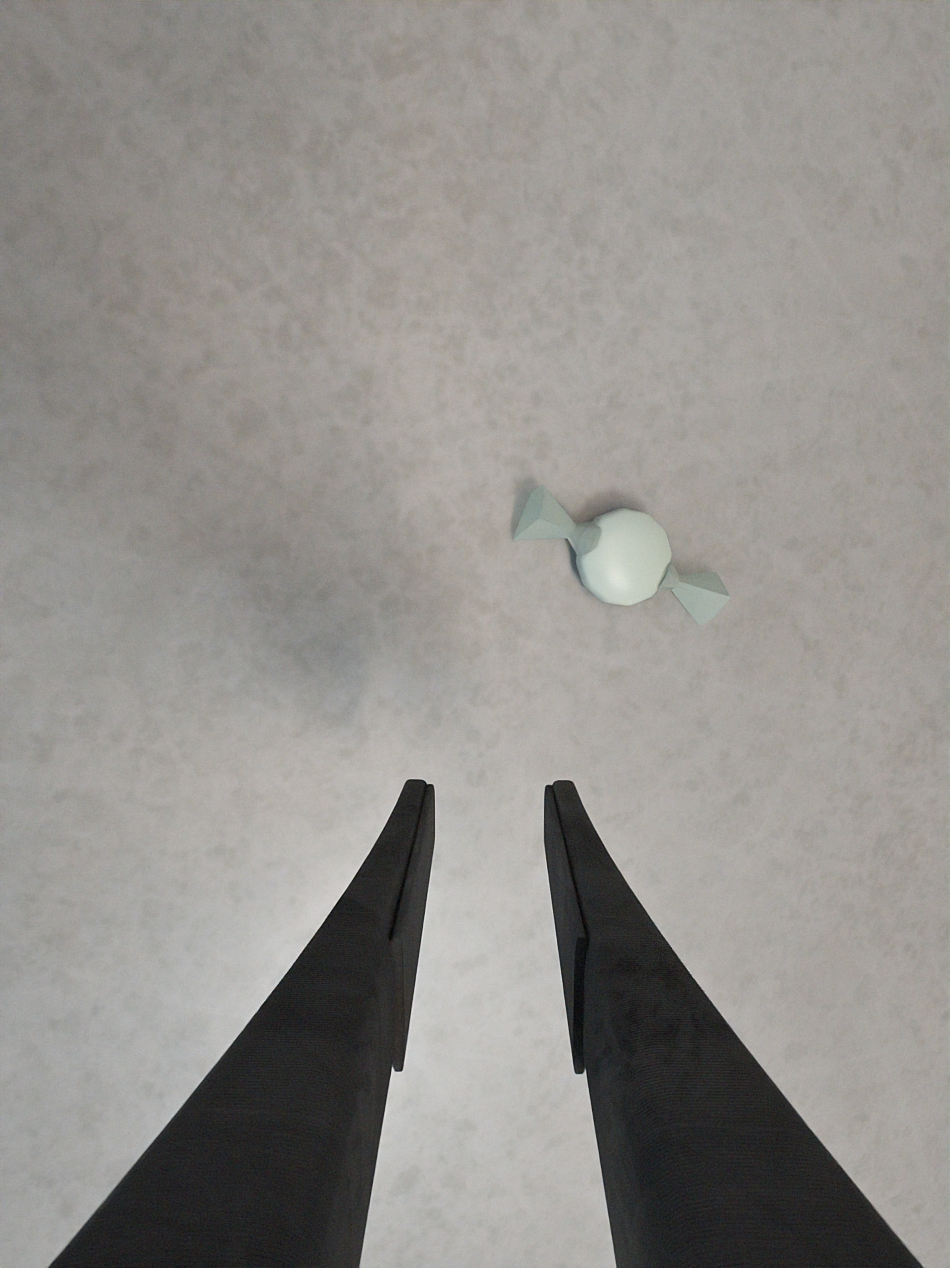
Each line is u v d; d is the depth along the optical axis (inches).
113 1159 7.45
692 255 7.65
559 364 7.49
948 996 9.31
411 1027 7.93
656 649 8.03
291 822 7.44
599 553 7.43
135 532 6.87
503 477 7.50
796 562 8.25
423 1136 8.09
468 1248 8.34
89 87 6.43
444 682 7.60
